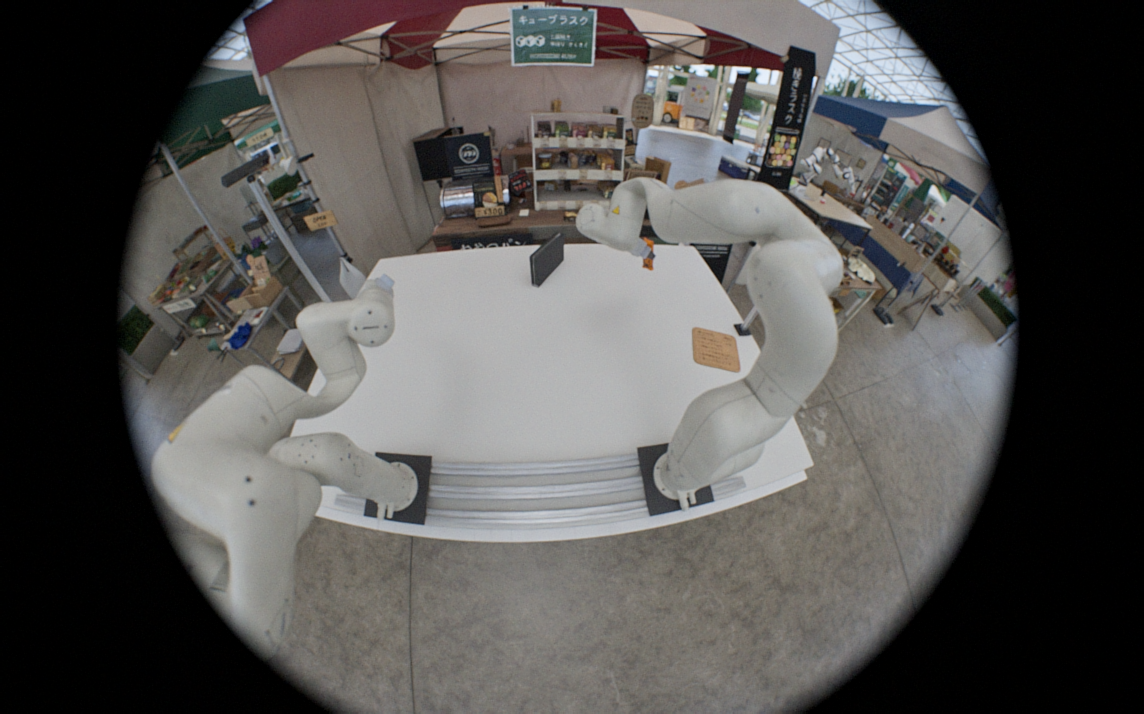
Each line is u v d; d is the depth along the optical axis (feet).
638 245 2.223
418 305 3.317
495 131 10.310
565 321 3.182
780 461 2.039
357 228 5.491
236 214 8.367
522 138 10.707
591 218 1.774
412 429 2.238
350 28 1.823
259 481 0.376
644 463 2.018
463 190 5.081
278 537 0.371
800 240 0.753
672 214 1.132
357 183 5.247
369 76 4.539
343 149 4.480
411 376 2.615
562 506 1.891
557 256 3.717
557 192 5.951
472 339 2.971
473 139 4.873
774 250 0.703
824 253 0.723
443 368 2.703
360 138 5.017
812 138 10.287
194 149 4.768
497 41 7.916
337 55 3.330
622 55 8.864
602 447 2.225
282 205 8.462
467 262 3.941
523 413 2.420
